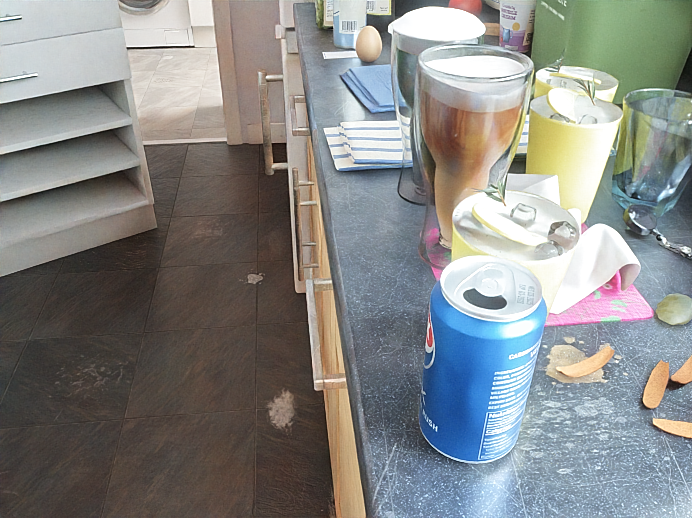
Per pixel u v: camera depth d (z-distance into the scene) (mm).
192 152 2868
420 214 641
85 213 2152
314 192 1318
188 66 3878
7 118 2052
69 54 1835
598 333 492
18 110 2109
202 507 1383
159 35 4117
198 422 1580
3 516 1361
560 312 508
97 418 1588
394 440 406
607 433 411
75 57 1848
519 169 725
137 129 2087
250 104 2850
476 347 330
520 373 345
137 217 2268
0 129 1978
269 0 2608
